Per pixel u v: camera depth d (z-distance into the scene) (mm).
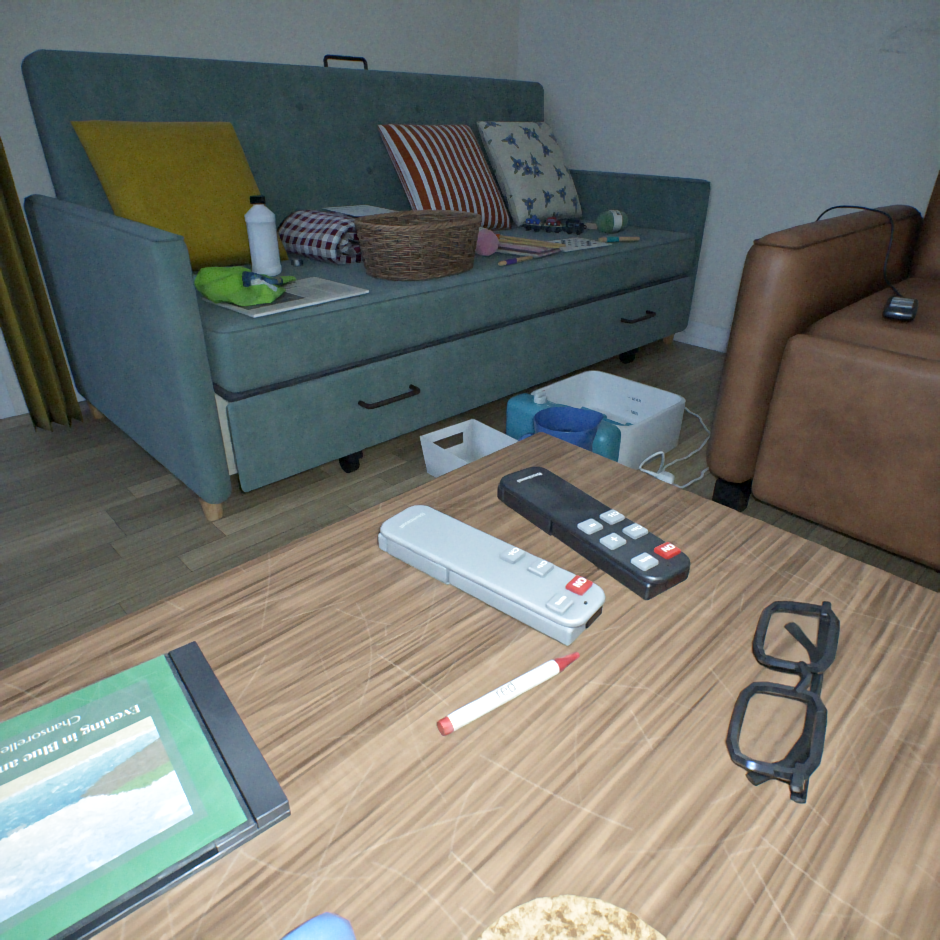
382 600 418
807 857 275
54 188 1643
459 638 388
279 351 1312
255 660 371
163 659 356
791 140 2105
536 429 1314
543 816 290
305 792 299
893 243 1507
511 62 2721
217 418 1298
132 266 1207
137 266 1189
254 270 1595
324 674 362
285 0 2027
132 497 1502
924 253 1566
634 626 399
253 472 1364
